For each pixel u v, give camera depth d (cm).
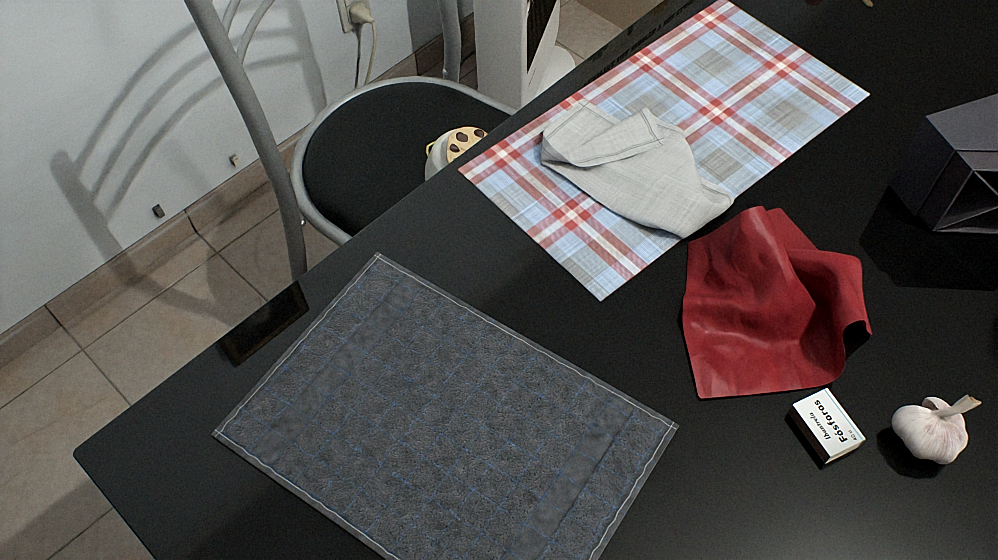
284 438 77.2
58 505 152.0
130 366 166.6
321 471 75.5
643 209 88.8
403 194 128.8
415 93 140.1
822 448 74.9
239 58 107.3
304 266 140.6
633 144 94.1
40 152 145.9
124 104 152.3
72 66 140.8
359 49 187.3
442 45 206.3
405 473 75.2
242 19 160.0
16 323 163.5
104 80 146.6
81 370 166.3
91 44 141.0
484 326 83.0
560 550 71.4
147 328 171.1
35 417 161.2
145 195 168.0
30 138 143.0
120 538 148.7
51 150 147.2
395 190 129.2
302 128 188.9
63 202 155.2
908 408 74.4
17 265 156.0
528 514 73.1
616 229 89.3
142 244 174.2
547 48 196.4
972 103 84.3
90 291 171.5
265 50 168.4
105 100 149.1
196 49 156.5
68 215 157.6
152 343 169.2
